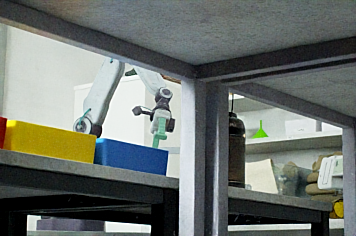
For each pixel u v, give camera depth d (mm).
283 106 1956
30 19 1351
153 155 1709
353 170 2216
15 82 3637
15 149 1417
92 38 1466
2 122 1396
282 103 1943
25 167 1413
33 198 1964
